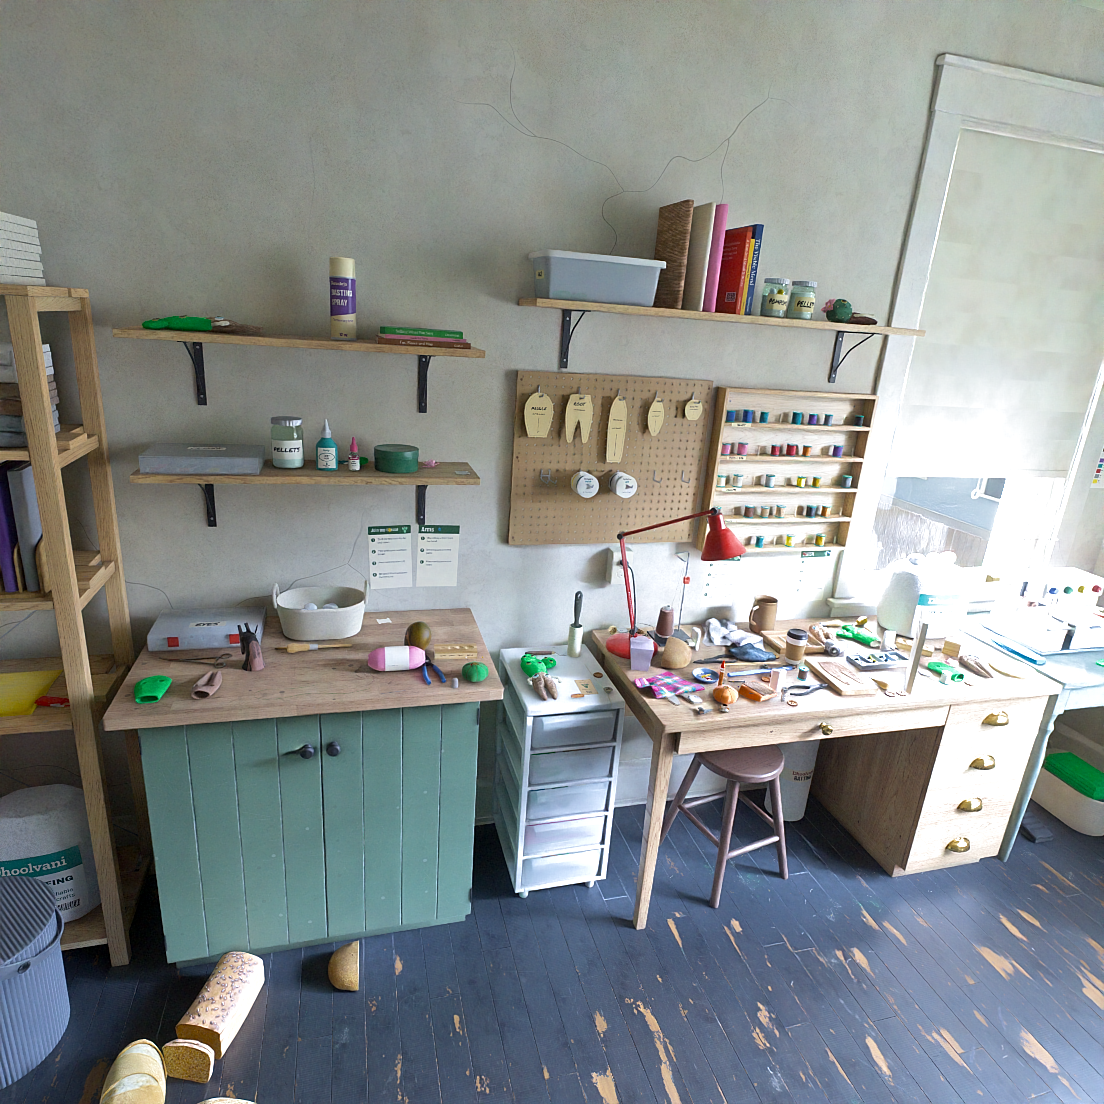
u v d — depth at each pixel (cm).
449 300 198.5
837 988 201.1
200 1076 164.7
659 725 189.9
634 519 233.4
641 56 192.0
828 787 274.6
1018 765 236.0
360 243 188.0
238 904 184.4
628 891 230.0
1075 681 230.3
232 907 184.2
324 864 188.7
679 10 191.0
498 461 217.1
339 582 215.6
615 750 212.4
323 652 191.3
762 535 251.1
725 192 209.8
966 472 267.1
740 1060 179.2
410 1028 181.1
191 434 191.5
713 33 195.1
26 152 163.4
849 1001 197.4
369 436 204.3
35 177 165.3
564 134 193.0
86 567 178.9
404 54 177.2
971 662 234.7
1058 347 261.1
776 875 241.5
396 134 182.3
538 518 224.1
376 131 180.8
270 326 188.4
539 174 194.5
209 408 190.7
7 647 196.0
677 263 194.4
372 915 197.1
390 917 199.0
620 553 233.2
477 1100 165.6
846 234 224.4
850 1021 191.6
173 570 201.4
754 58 200.1
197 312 182.8
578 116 192.5
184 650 186.8
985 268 242.2
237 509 200.9
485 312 202.2
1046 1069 182.6
